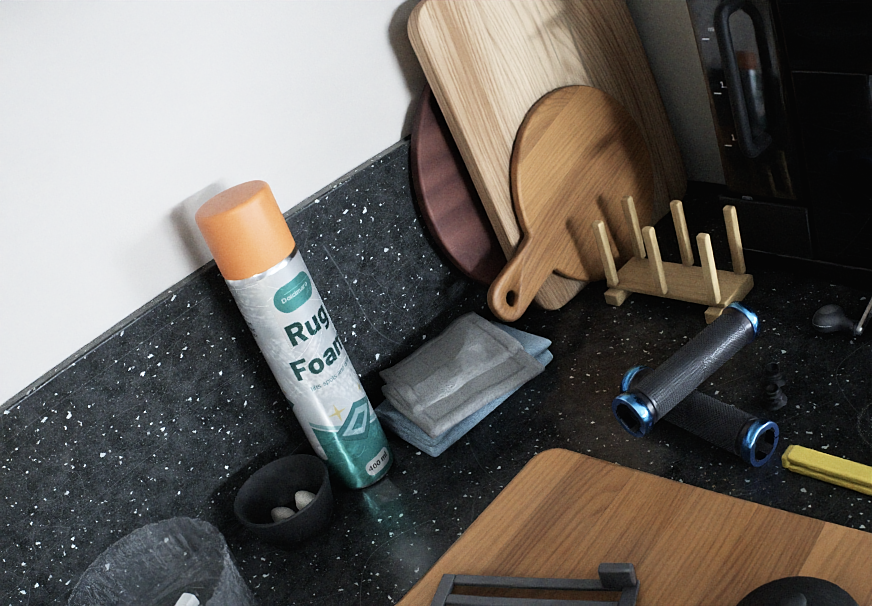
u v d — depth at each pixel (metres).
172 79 0.591
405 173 0.729
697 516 0.472
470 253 0.757
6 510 0.543
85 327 0.581
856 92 0.554
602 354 0.707
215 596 0.602
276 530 0.596
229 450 0.662
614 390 0.660
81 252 0.570
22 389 0.556
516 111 0.737
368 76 0.704
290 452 0.701
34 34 0.515
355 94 0.699
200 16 0.595
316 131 0.682
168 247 0.615
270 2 0.631
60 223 0.556
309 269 0.683
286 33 0.646
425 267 0.763
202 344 0.631
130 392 0.597
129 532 0.613
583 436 0.626
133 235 0.595
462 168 0.745
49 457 0.561
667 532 0.470
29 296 0.549
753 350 0.639
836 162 0.602
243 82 0.630
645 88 0.842
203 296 0.624
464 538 0.525
